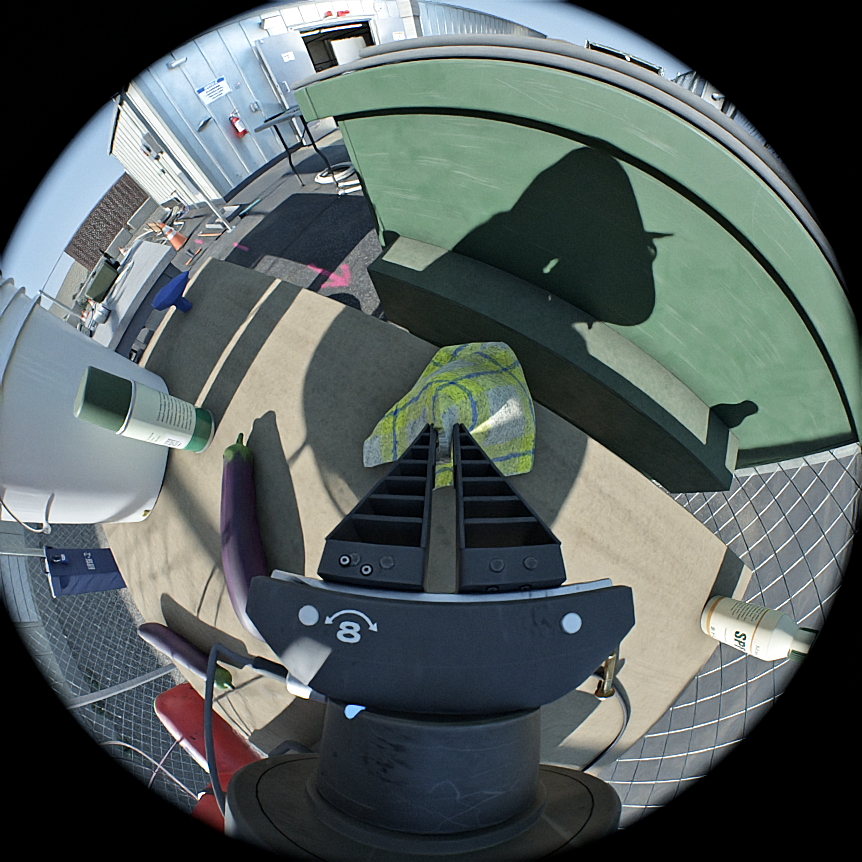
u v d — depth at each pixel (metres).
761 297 0.091
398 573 0.071
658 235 0.153
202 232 1.912
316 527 0.225
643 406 0.289
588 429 0.441
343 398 0.249
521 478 0.210
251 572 0.185
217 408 0.273
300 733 0.165
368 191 0.332
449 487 0.217
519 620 0.052
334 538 0.083
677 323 0.221
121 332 0.471
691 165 0.057
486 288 0.360
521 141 0.155
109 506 0.180
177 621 0.218
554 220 0.231
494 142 0.171
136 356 1.571
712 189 0.058
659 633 0.146
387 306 0.499
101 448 0.162
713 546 0.154
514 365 0.204
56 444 0.097
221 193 1.854
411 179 0.276
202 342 0.309
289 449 0.245
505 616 0.054
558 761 0.114
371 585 0.073
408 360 0.248
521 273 0.348
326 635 0.051
